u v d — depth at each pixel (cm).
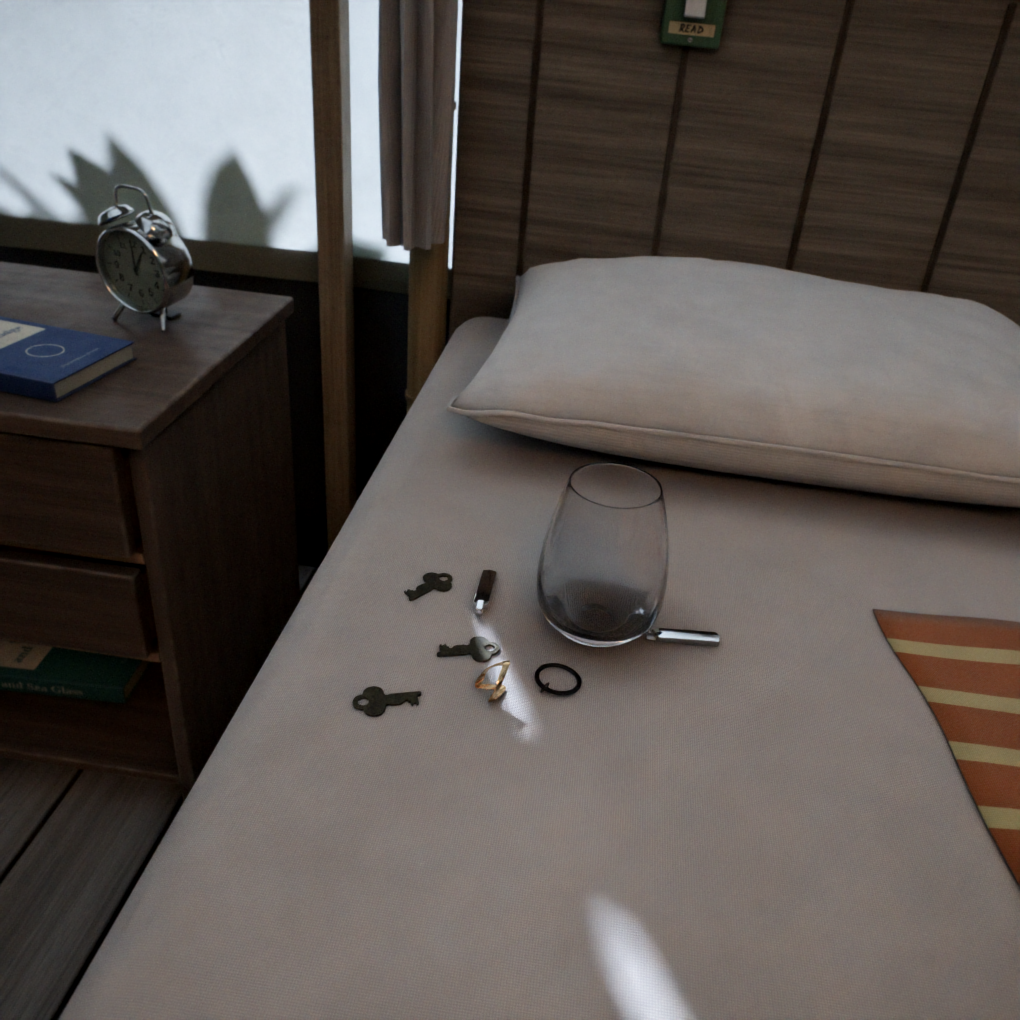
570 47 102.5
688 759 52.2
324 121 114.2
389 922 41.8
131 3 114.6
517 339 81.7
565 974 40.4
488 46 103.5
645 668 58.8
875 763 53.2
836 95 101.7
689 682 58.0
